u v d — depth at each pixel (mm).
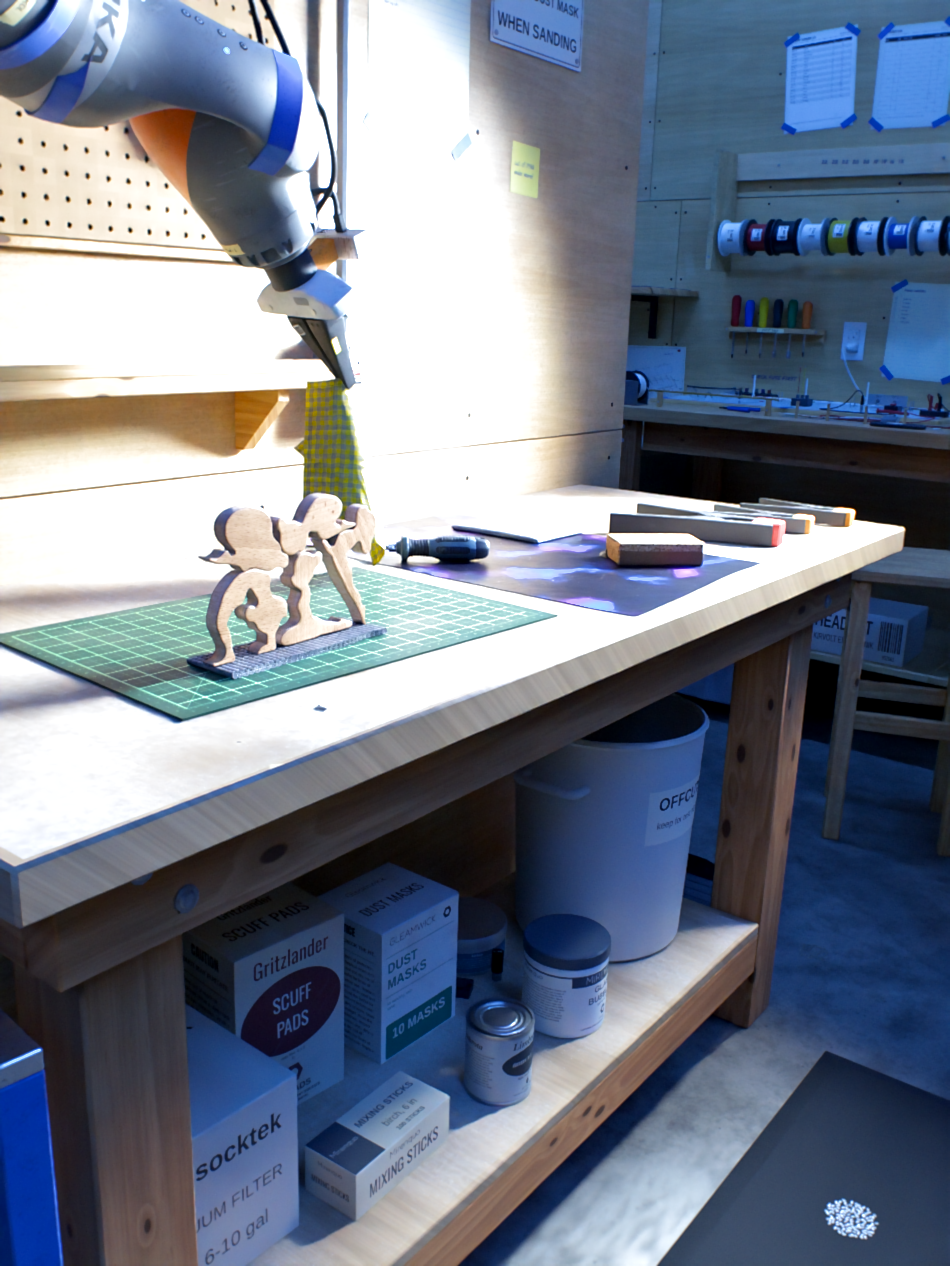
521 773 1653
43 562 1258
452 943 1534
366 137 1522
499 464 1900
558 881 1691
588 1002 1520
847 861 2510
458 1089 1422
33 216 1149
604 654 1073
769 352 3670
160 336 1324
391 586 1253
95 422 1277
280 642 990
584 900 1680
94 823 663
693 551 1407
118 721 827
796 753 1827
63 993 789
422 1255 1198
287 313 1173
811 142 3458
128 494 1330
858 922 2251
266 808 751
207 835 713
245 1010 1286
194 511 1412
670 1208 1504
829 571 1520
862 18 3298
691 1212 1498
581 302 2003
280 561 969
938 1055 1840
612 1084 1502
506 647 1045
